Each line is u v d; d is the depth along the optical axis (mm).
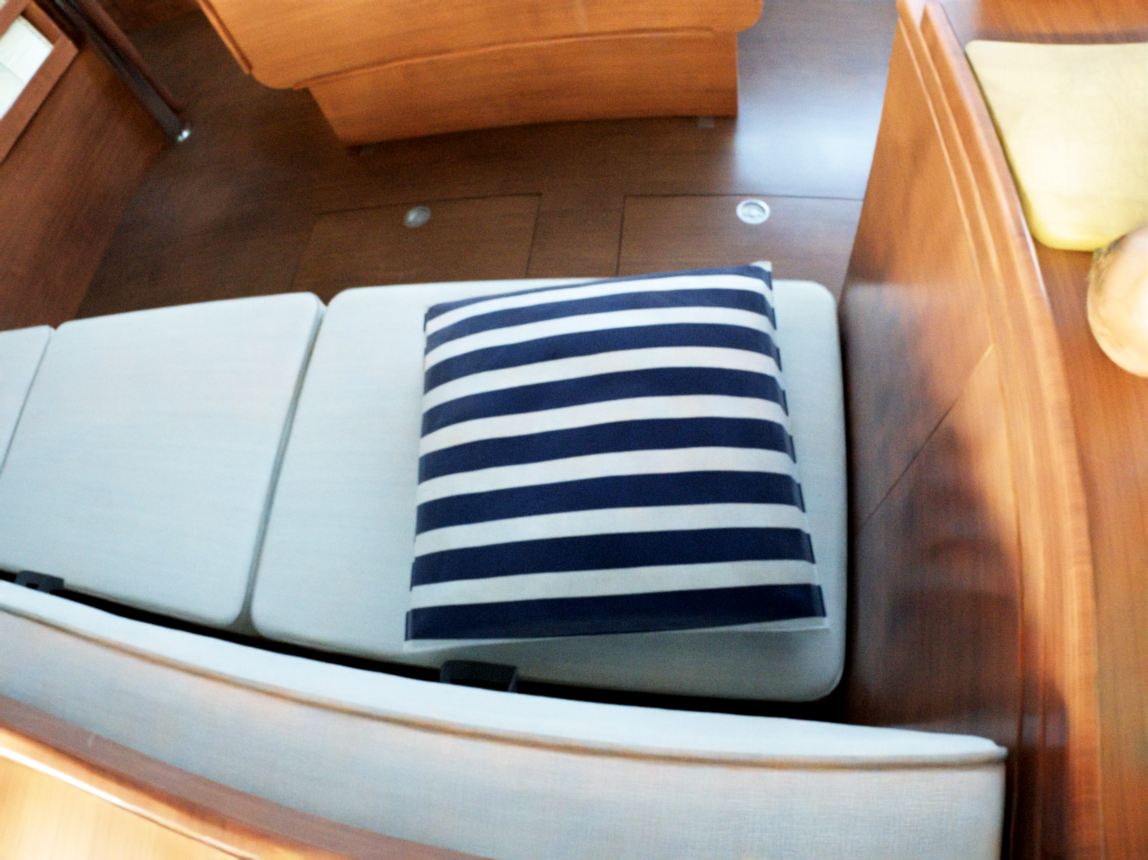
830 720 679
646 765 238
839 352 737
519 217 1473
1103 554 235
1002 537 283
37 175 1504
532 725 257
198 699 279
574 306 676
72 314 1715
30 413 975
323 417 824
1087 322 272
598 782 238
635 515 583
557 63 1389
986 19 362
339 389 836
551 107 1524
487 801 243
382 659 708
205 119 1971
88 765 216
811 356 734
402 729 259
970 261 326
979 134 295
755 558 572
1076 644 204
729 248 1342
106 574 812
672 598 576
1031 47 328
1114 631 222
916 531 434
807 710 782
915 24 371
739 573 571
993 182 284
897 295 495
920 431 435
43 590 726
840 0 1614
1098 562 234
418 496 663
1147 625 219
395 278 1477
